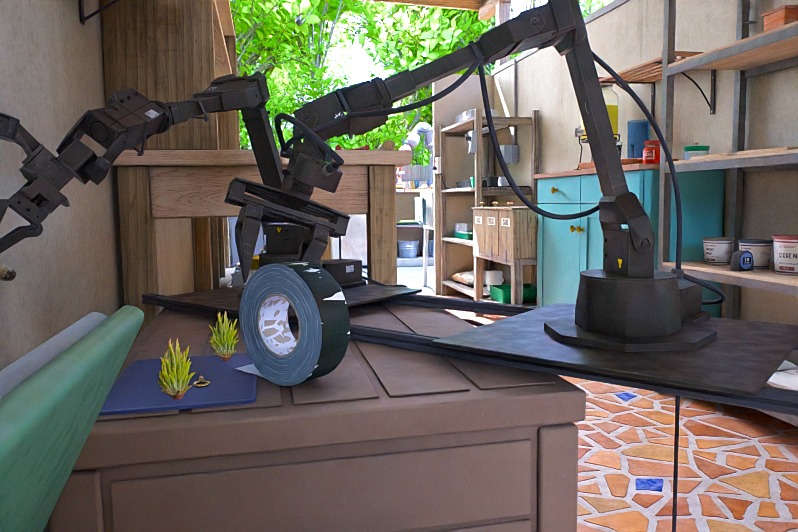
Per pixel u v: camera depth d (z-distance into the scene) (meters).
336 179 0.707
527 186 4.365
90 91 1.344
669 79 2.382
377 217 1.646
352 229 7.195
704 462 1.851
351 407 0.665
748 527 1.488
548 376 0.769
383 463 0.676
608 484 1.719
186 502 0.635
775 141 2.345
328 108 0.794
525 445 0.710
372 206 1.641
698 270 2.249
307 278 0.706
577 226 2.961
